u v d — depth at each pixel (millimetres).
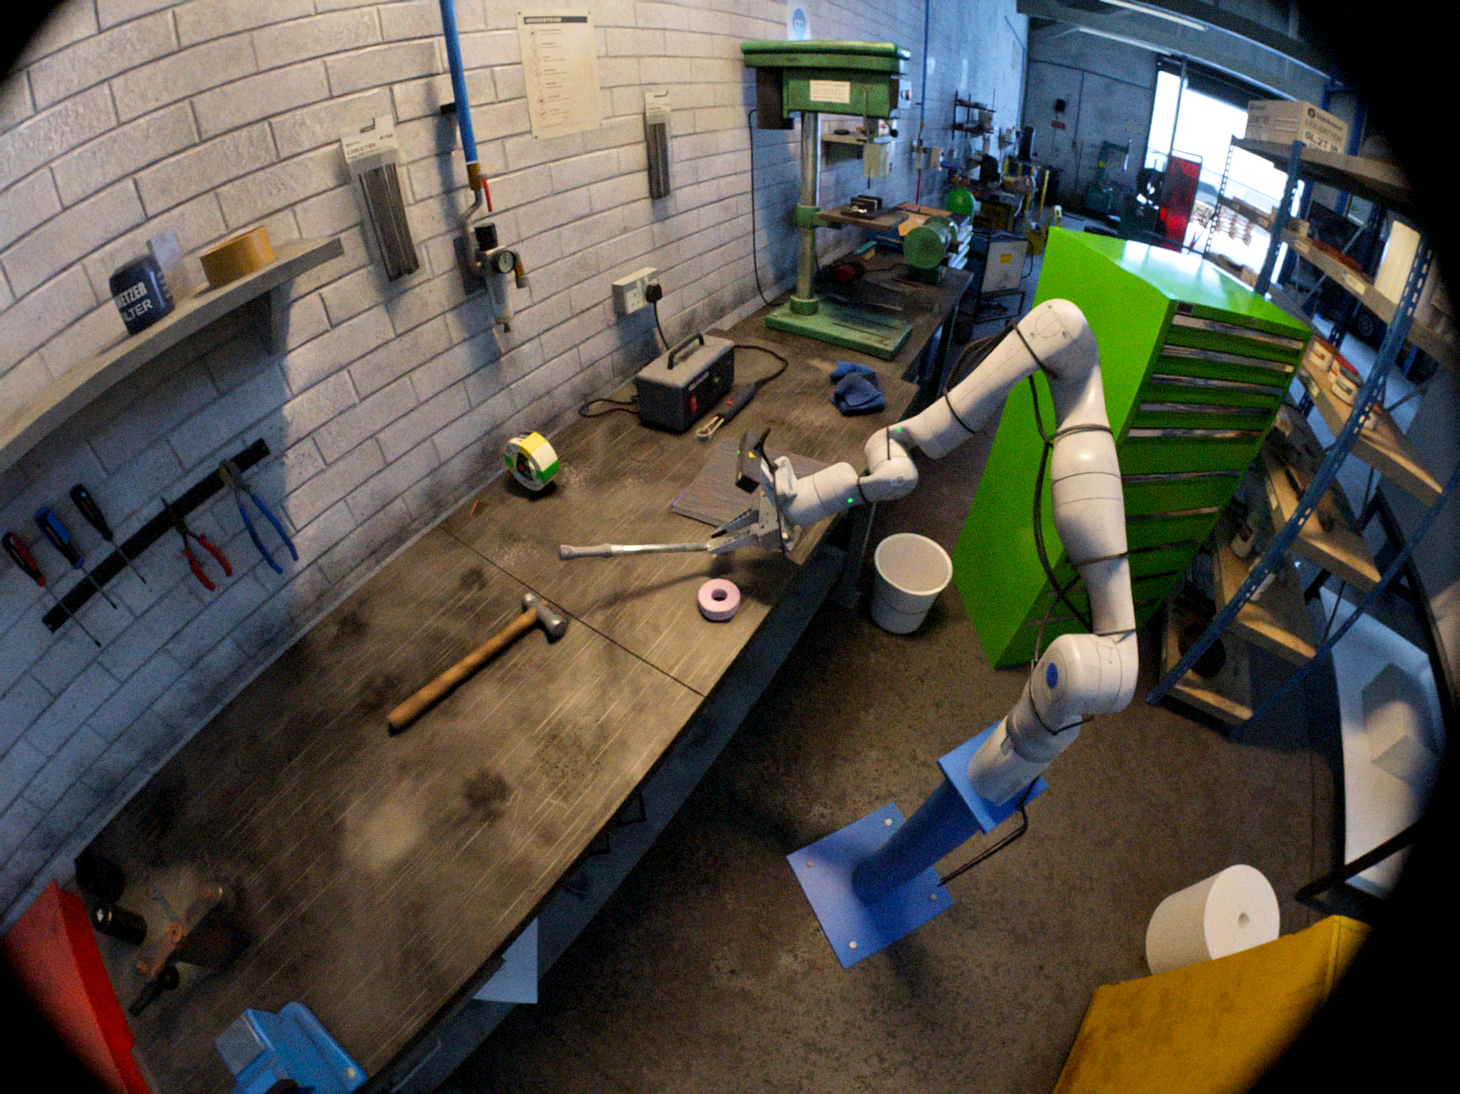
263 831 631
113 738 612
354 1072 386
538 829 666
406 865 619
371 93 659
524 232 1056
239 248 503
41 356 401
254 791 679
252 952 488
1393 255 476
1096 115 7265
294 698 815
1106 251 1028
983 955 1065
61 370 435
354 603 975
